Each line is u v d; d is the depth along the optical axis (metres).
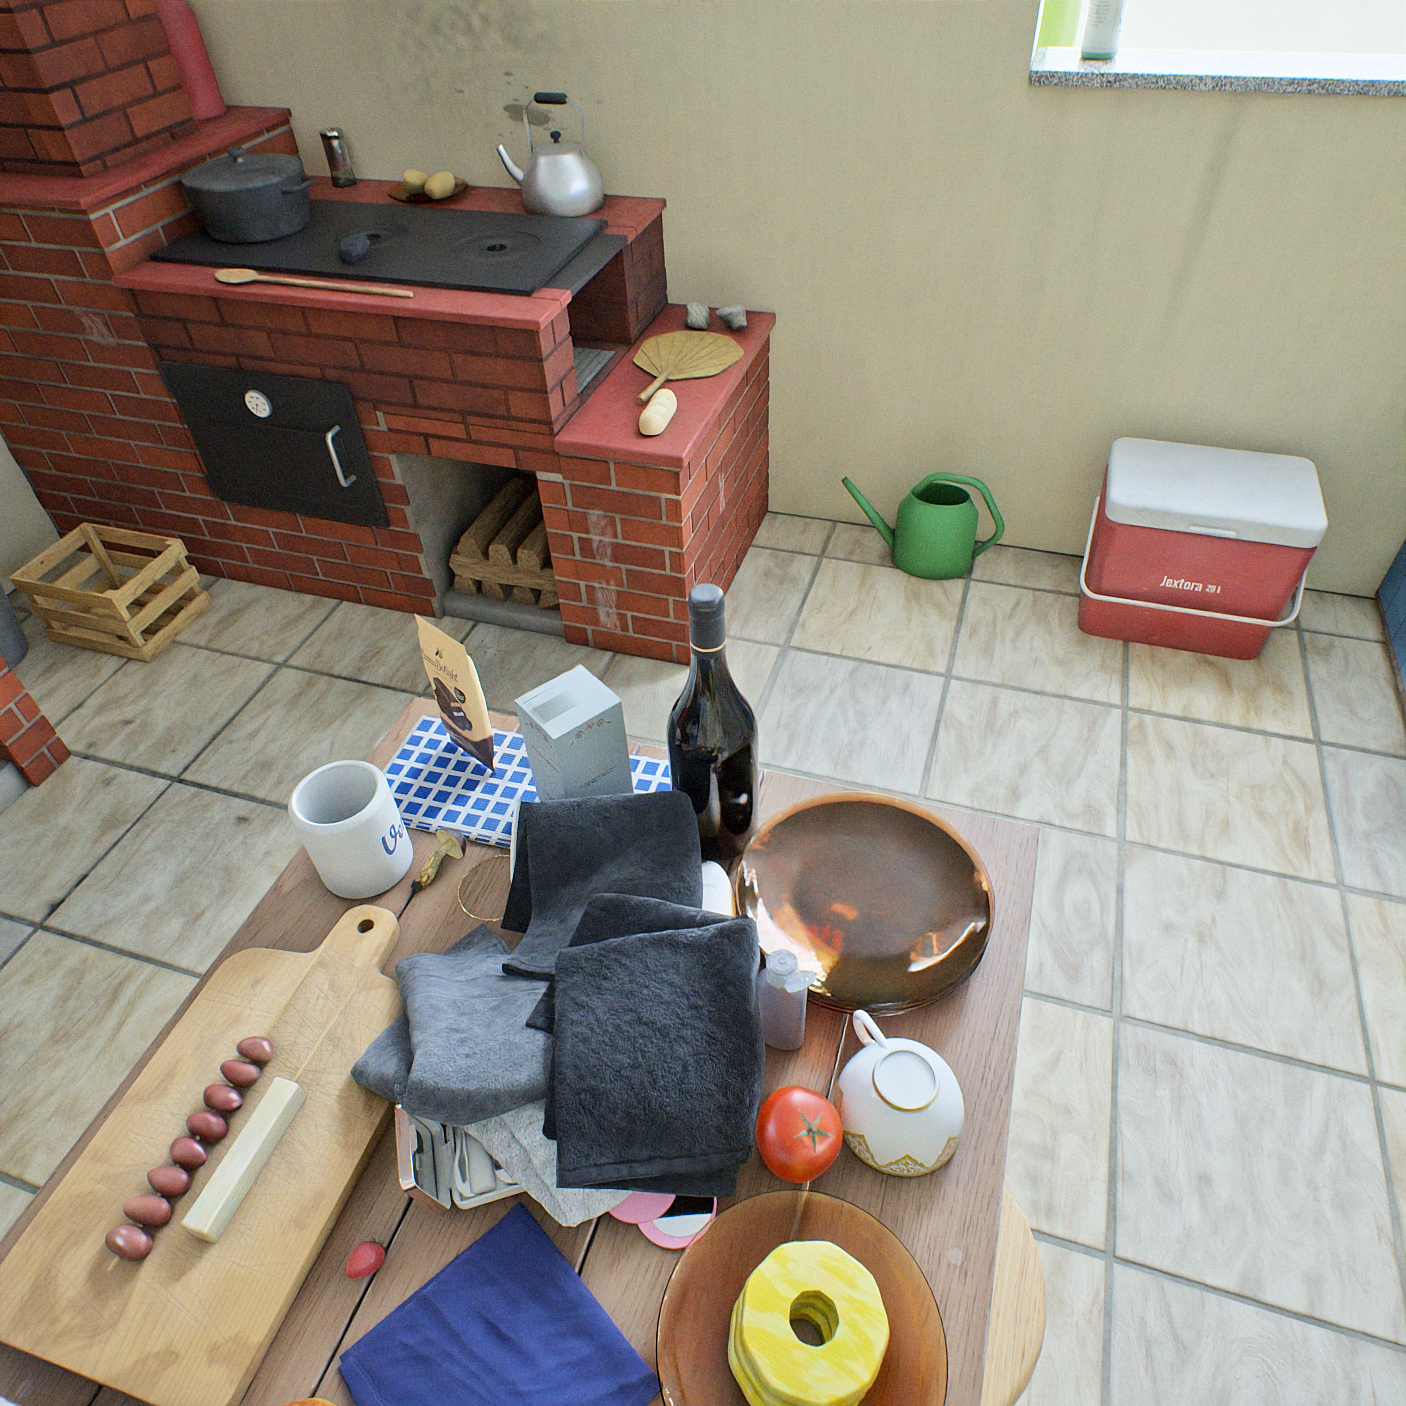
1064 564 2.526
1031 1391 1.266
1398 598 2.201
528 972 0.809
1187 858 1.854
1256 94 1.807
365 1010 0.832
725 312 2.261
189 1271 0.691
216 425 2.215
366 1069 0.769
